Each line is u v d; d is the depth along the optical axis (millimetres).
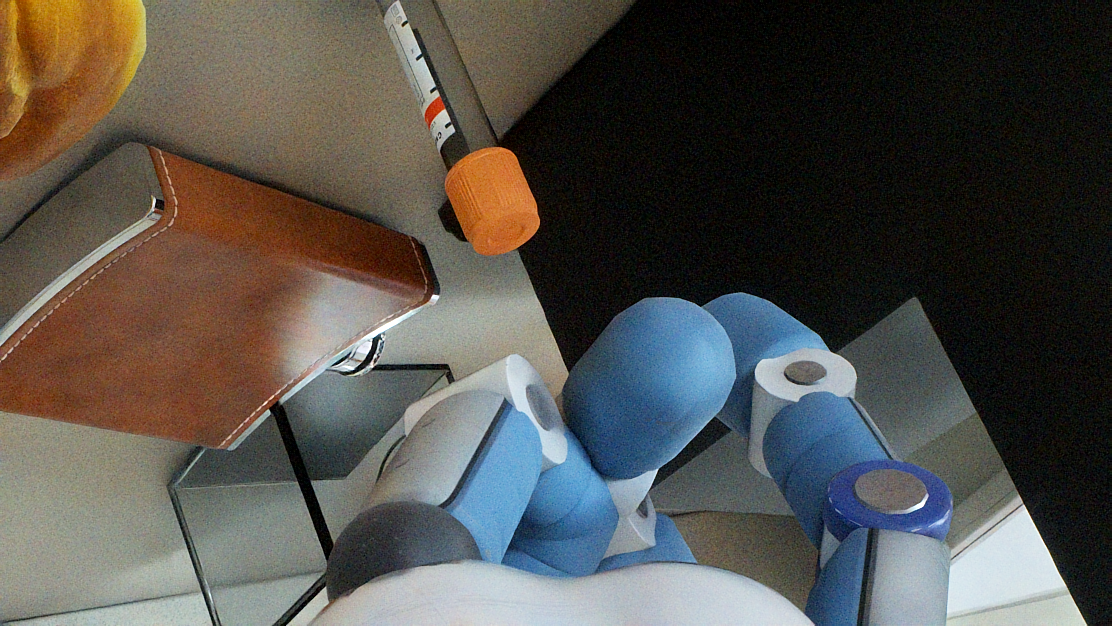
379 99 465
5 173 372
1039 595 840
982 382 388
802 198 423
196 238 445
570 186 480
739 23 437
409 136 485
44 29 338
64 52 346
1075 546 373
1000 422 385
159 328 489
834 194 417
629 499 271
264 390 542
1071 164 372
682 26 450
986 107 387
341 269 482
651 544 279
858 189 412
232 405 544
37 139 365
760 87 432
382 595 201
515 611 196
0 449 571
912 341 425
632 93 463
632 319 256
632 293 464
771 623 194
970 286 390
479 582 199
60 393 502
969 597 820
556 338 485
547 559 272
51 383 496
